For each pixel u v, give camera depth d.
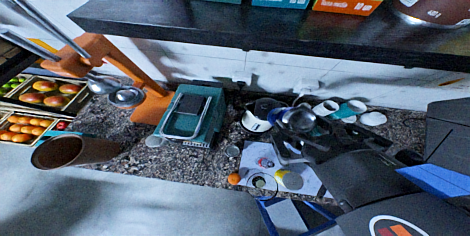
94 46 0.348
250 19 0.164
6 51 0.516
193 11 0.169
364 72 0.449
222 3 0.180
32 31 0.468
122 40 0.453
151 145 0.552
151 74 0.655
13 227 1.107
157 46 0.459
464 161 0.054
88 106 0.692
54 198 1.208
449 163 0.059
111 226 1.126
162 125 0.382
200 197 1.238
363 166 0.111
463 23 0.158
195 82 0.535
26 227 1.109
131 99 0.497
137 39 0.439
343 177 0.114
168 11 0.168
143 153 0.589
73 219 1.141
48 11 0.379
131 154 0.585
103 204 1.196
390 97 0.574
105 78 0.401
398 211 0.067
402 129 0.674
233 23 0.159
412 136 0.658
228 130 0.649
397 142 0.641
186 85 0.473
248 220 1.167
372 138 0.167
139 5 0.173
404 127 0.680
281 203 0.976
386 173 0.101
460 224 0.057
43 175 1.292
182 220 1.156
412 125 0.687
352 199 0.103
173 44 0.440
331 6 0.169
